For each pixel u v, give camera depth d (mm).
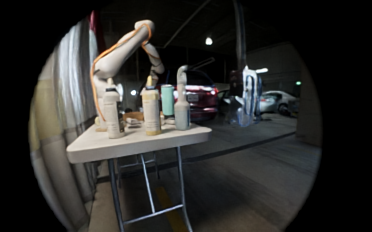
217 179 1401
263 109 4974
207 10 6022
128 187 1308
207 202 1078
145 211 1000
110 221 889
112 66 540
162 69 990
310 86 2084
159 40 9495
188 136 500
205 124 4611
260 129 3598
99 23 2548
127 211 996
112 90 439
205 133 530
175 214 967
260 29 7625
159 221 905
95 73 540
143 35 679
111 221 890
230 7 5811
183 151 2221
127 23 7234
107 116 446
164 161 1875
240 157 1906
